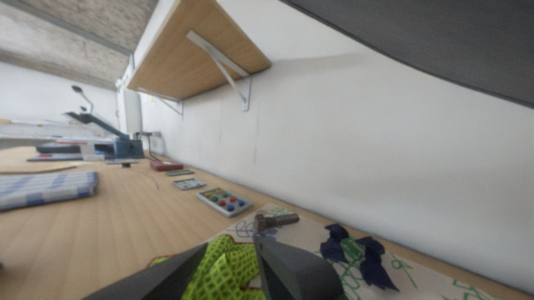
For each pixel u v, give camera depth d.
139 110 1.322
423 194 0.195
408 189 0.205
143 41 1.065
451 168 0.178
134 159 0.706
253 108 0.390
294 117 0.312
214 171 0.557
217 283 0.109
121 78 1.934
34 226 0.185
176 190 0.354
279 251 0.069
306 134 0.297
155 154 1.026
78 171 0.447
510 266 0.157
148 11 0.857
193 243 0.178
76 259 0.143
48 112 2.046
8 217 0.198
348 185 0.255
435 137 0.184
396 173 0.211
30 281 0.119
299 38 0.289
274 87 0.339
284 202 0.334
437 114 0.181
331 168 0.271
